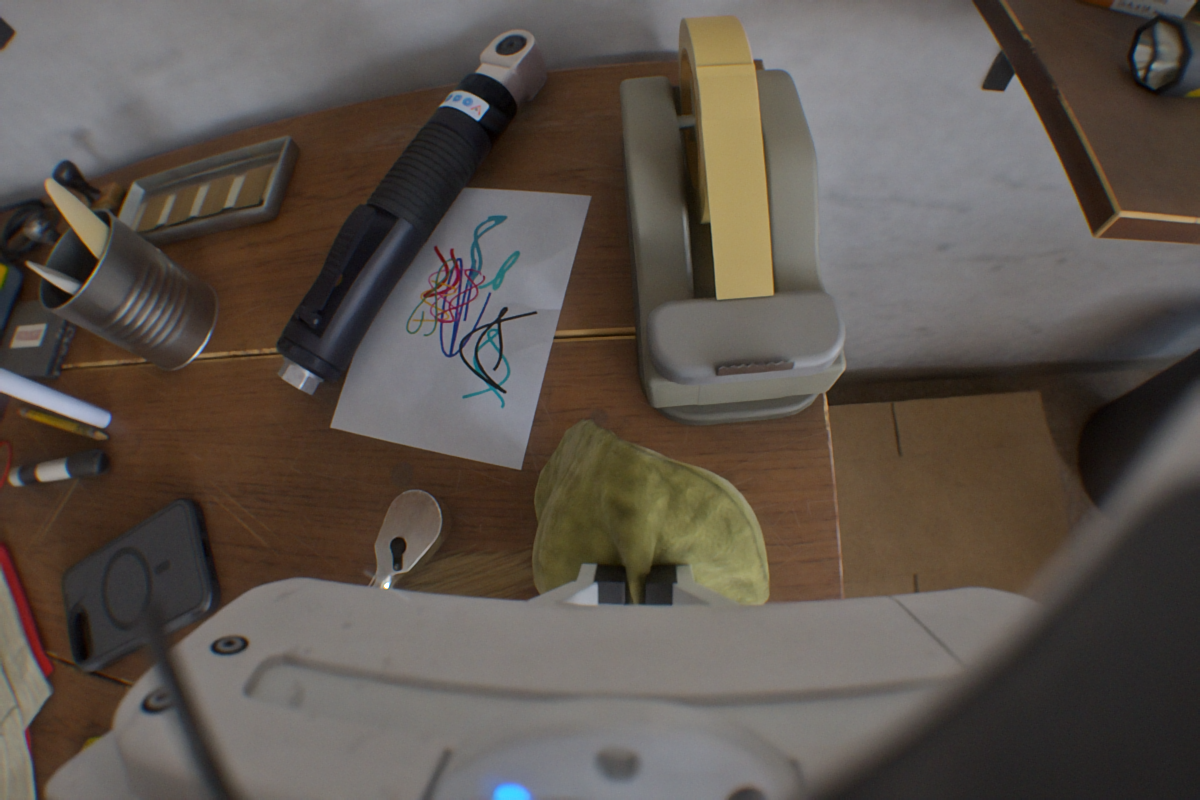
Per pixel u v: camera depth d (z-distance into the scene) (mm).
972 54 375
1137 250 618
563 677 94
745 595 183
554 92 385
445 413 302
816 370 231
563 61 410
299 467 299
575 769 62
